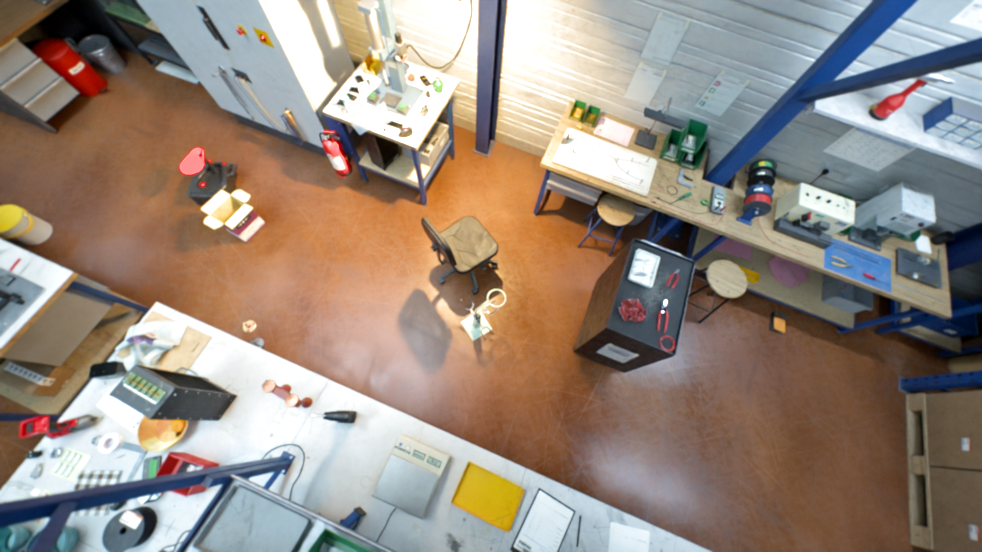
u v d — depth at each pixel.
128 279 3.113
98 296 2.523
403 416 2.078
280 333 3.035
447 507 1.929
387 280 3.271
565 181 3.011
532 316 3.241
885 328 3.326
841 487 2.895
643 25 2.451
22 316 2.135
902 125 2.231
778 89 2.471
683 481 2.832
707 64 2.506
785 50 2.272
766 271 3.380
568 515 1.951
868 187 2.815
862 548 2.747
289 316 3.092
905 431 3.093
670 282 2.416
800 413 3.088
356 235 3.414
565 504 1.970
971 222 2.743
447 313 3.197
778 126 2.379
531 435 2.878
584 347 2.773
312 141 3.451
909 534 2.804
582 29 2.622
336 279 3.241
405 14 3.061
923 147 2.190
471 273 3.228
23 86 3.261
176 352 2.117
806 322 3.403
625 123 3.089
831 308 3.285
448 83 2.982
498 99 3.428
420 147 3.463
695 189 2.882
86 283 2.436
